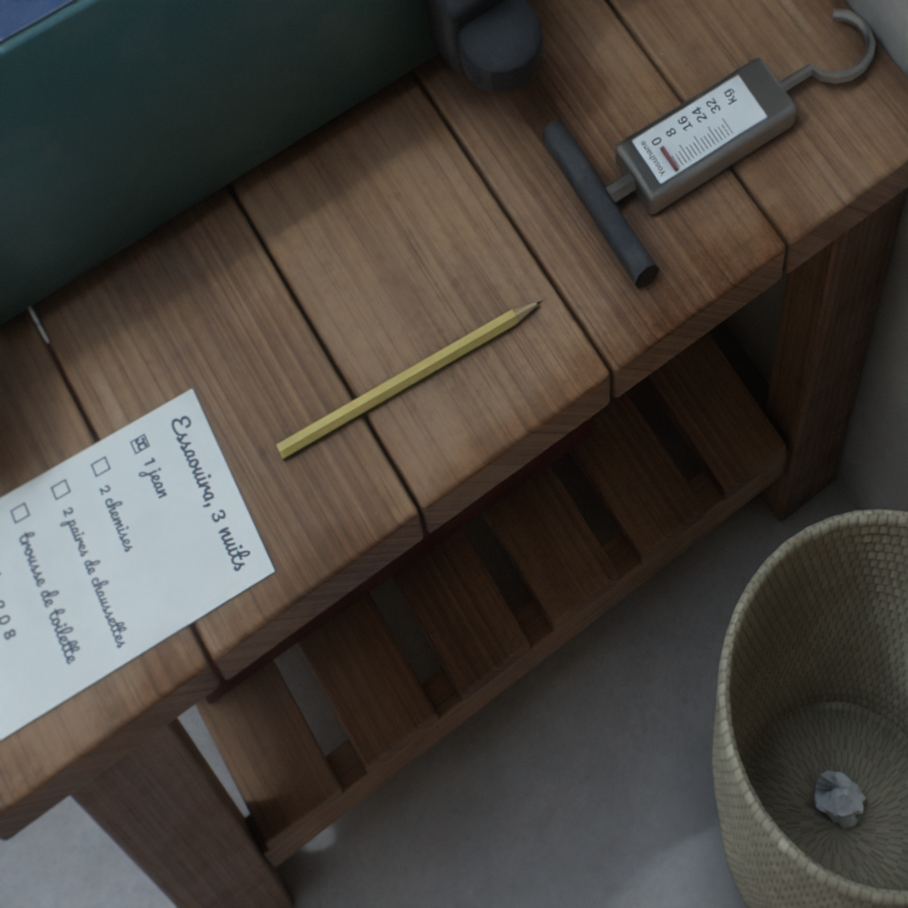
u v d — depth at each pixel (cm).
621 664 120.9
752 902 107.8
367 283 83.2
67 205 77.0
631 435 115.2
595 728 118.8
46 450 78.7
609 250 84.6
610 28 90.6
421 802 116.1
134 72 74.0
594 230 85.1
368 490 78.5
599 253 84.5
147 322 81.9
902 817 116.0
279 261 83.7
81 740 72.9
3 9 75.1
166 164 79.5
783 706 116.9
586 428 113.6
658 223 85.4
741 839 97.2
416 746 108.4
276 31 78.2
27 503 77.4
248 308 82.4
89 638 74.7
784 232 85.5
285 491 78.3
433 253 84.1
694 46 90.3
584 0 91.4
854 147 87.8
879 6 89.6
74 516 77.2
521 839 115.2
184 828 90.9
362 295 82.9
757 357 130.5
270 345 81.6
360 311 82.5
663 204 85.1
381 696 106.7
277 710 106.0
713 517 116.1
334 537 77.4
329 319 82.3
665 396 116.6
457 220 85.0
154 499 77.7
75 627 74.9
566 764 117.6
